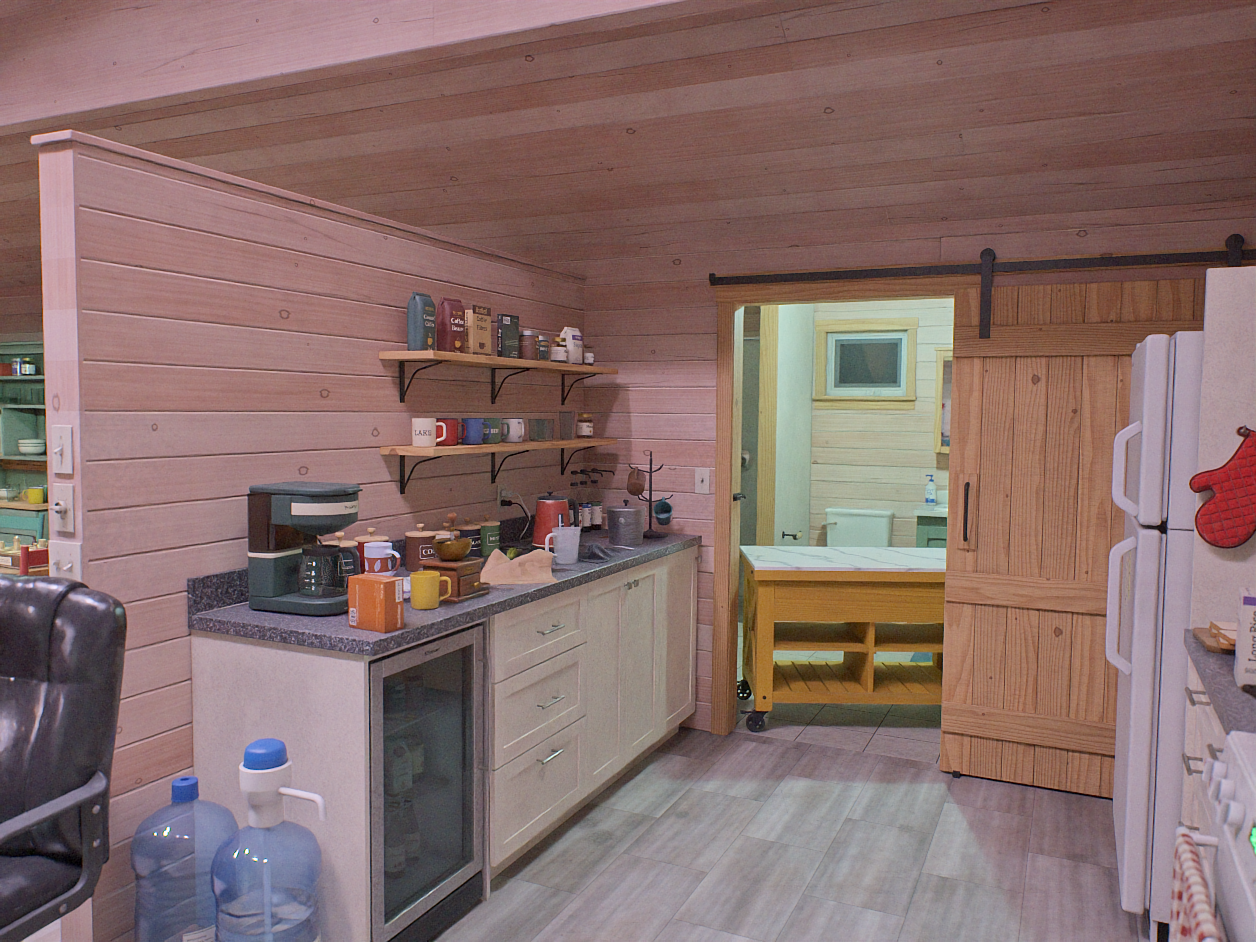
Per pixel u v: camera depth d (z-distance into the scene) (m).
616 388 4.484
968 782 3.809
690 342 4.314
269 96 4.048
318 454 2.976
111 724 2.028
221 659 2.521
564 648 3.194
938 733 4.387
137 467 2.403
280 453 2.836
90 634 2.008
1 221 5.542
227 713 2.522
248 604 2.694
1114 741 3.608
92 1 3.741
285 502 2.546
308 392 2.927
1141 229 3.537
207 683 2.548
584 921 2.747
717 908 2.826
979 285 3.768
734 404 4.257
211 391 2.600
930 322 6.472
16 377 5.977
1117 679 3.607
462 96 3.793
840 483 6.788
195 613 2.552
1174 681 2.567
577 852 3.174
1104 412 3.579
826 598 4.308
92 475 2.294
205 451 2.589
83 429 2.269
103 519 2.324
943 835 3.329
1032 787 3.765
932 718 4.602
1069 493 3.644
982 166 3.522
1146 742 2.603
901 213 3.837
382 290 3.220
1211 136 3.184
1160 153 3.292
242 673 2.491
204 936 2.321
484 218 4.484
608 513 3.959
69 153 2.224
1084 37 2.962
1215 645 2.255
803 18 3.124
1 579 2.106
